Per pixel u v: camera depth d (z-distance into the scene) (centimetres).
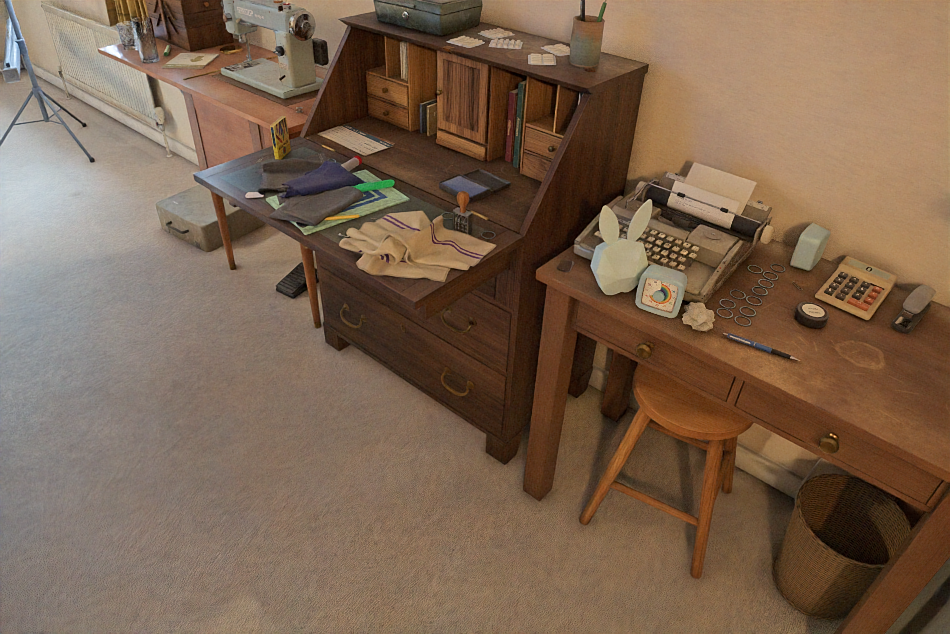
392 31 166.9
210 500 173.7
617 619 151.4
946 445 100.4
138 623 145.5
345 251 135.4
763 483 185.0
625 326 131.9
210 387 208.1
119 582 153.3
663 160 163.0
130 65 233.7
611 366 193.1
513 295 153.4
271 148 175.5
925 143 123.2
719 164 153.6
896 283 138.5
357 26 174.8
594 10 156.9
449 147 178.1
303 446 190.2
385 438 194.0
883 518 149.7
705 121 151.2
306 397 206.3
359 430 196.1
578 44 144.7
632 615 152.3
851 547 158.8
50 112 395.1
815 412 107.4
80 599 149.2
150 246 274.0
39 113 393.5
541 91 158.5
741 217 137.0
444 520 171.9
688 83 149.8
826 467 170.5
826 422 111.1
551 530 170.6
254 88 212.3
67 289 247.4
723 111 147.3
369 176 162.5
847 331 123.5
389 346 200.8
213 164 226.9
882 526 150.0
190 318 235.9
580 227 161.5
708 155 154.5
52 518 166.4
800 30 129.1
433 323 179.7
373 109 193.6
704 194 139.1
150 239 278.4
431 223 137.3
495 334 164.0
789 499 180.6
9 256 264.5
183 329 230.8
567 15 162.3
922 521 107.8
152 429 192.8
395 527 169.6
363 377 214.6
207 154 226.6
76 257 265.4
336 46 225.4
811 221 145.1
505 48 157.4
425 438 194.6
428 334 183.7
